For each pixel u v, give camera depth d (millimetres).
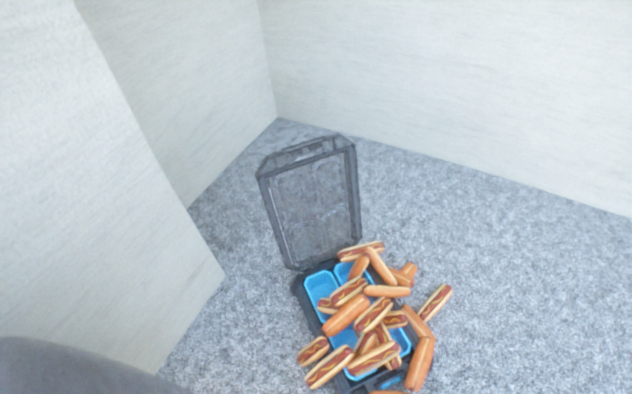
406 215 1149
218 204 1227
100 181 514
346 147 742
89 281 541
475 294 920
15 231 405
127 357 677
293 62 1337
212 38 1050
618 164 966
